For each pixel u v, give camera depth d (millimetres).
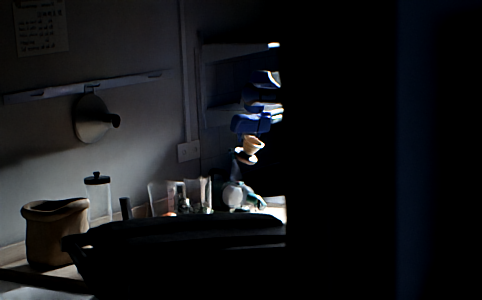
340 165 1501
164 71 4984
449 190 1607
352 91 1464
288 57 1469
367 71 1443
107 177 4422
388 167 1462
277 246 3075
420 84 1481
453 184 1617
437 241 1595
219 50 5114
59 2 4382
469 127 1639
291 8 1446
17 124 4282
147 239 3122
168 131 5073
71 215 4181
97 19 4581
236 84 5464
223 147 5441
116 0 4663
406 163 1477
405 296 1528
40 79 4353
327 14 1421
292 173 1513
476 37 1617
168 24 4972
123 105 4788
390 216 1479
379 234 1496
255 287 3044
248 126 4724
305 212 1517
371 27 1423
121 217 4827
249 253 3038
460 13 1559
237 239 3127
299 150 1496
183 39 5055
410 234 1516
